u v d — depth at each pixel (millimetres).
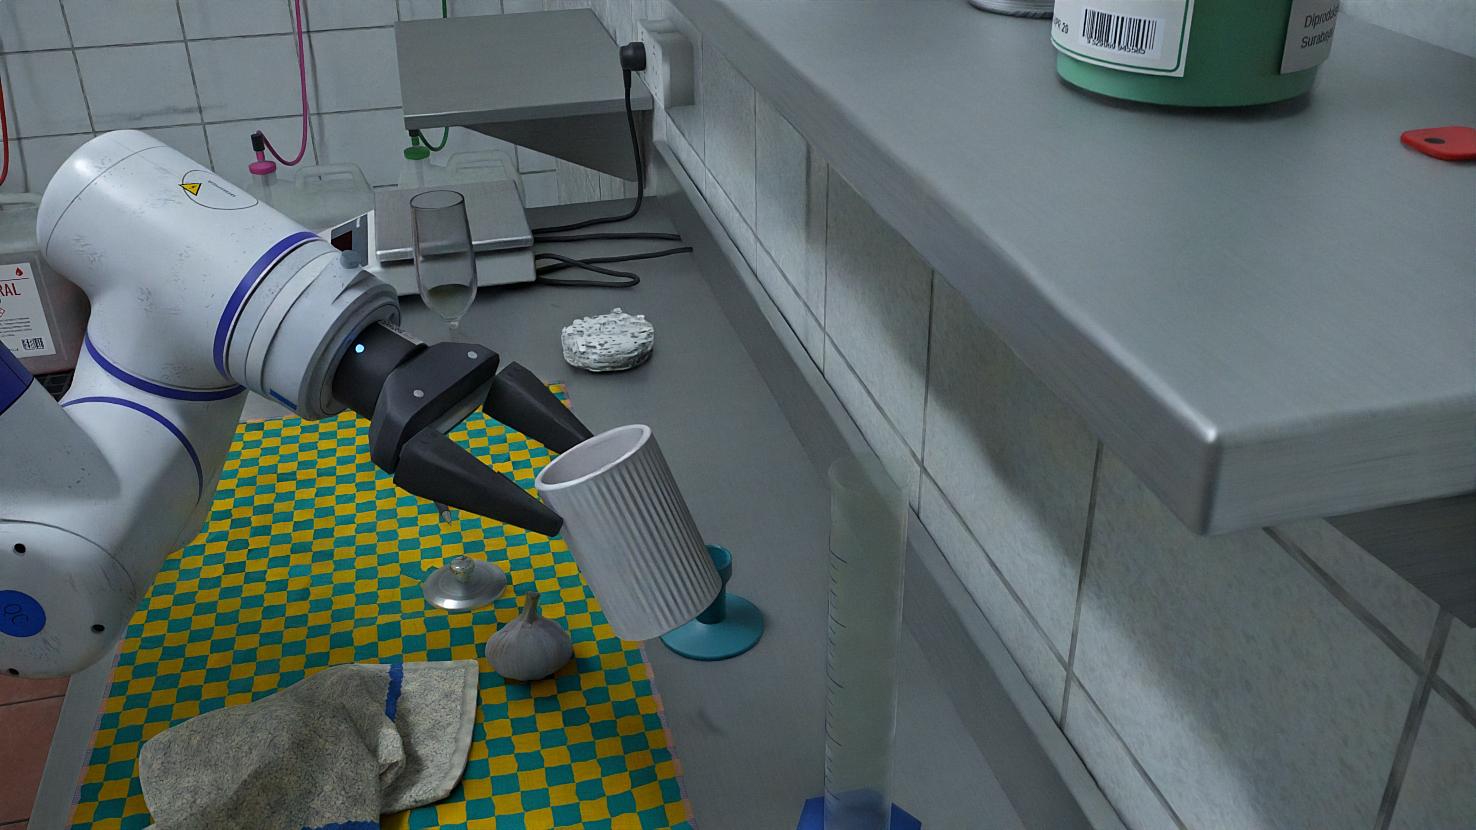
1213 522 233
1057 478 794
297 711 872
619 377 1427
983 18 498
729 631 1033
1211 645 650
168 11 3126
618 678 996
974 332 889
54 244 768
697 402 1375
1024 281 289
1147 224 310
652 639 1037
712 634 1030
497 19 2406
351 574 1117
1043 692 855
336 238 1695
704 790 896
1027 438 828
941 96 407
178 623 1064
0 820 2073
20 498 669
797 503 1204
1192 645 667
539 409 805
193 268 749
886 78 426
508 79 2043
